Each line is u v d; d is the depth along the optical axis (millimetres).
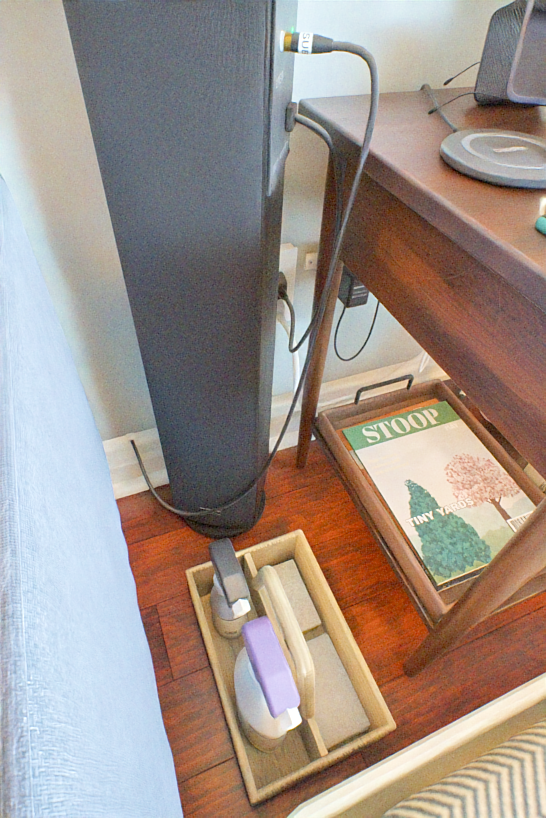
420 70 523
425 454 704
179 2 273
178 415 557
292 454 888
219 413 540
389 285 448
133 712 265
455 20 500
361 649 662
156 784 282
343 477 701
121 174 358
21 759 124
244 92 305
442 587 578
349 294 620
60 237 503
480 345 357
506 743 526
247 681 471
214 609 597
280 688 386
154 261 407
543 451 327
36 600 166
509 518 636
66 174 463
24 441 210
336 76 494
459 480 674
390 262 437
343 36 470
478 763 509
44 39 388
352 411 765
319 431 757
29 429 220
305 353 782
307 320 730
